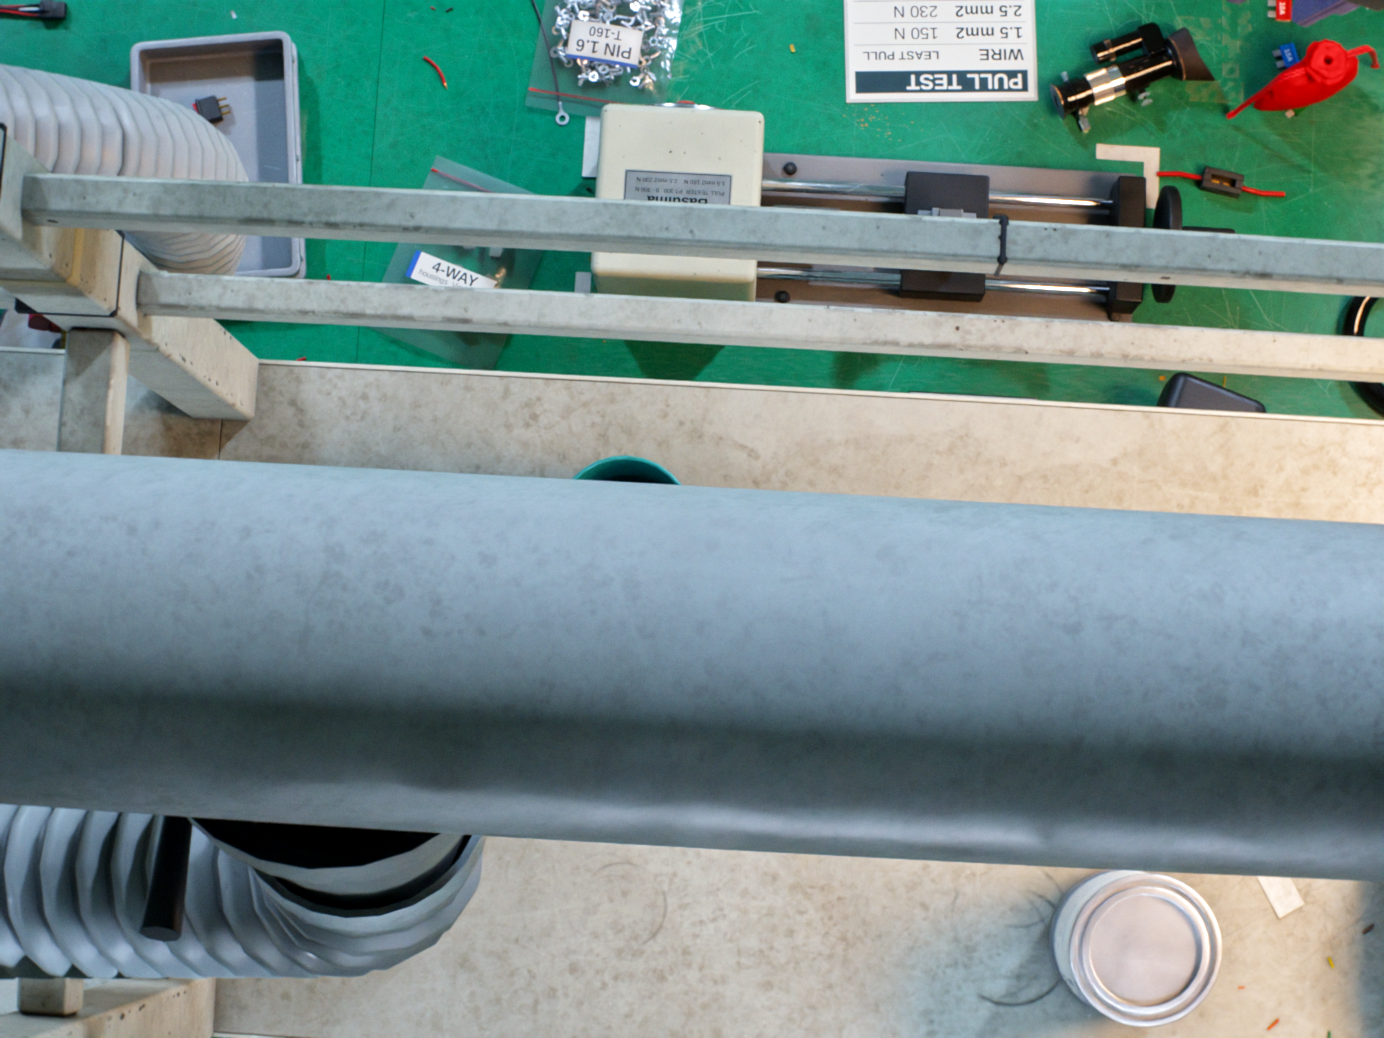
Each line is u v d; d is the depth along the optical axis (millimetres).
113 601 767
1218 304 2100
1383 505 1570
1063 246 1047
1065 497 1572
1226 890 1548
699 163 1962
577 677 764
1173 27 2123
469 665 764
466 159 2116
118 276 1223
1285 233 2105
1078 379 2094
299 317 1267
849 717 763
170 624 766
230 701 767
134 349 1321
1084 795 770
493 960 1547
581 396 1581
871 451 1576
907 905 1548
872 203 2088
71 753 777
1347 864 788
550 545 777
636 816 784
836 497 808
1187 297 2100
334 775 777
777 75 2121
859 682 763
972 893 1549
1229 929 1545
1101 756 764
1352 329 2075
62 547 773
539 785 776
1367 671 762
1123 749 763
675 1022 1542
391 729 768
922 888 1549
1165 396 1997
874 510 797
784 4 2127
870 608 767
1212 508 1571
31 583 768
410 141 2118
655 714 765
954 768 767
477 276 2075
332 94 2123
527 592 768
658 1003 1544
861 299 2080
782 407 1579
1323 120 2114
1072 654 763
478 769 774
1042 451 1575
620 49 2103
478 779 776
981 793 771
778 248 1050
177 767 779
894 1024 1541
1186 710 761
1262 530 796
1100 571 776
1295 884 1548
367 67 2125
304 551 774
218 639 765
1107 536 788
